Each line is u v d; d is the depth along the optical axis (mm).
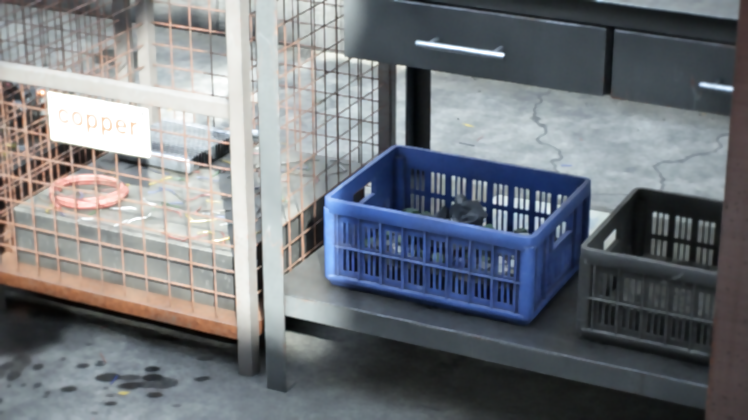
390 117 3596
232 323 3217
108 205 3414
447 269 3003
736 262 1141
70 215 3393
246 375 3241
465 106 4593
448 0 2747
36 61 4952
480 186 3562
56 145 3690
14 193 3585
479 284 2993
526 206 3464
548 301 3039
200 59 4962
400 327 3016
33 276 3406
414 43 2798
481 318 3012
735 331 1159
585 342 2929
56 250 3410
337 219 3070
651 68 2630
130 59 3862
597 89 2683
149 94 3111
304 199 3464
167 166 3591
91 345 3353
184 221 3365
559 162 4223
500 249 2949
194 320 3251
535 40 2700
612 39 2663
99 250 3359
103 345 3353
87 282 3380
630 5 2593
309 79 4798
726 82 2584
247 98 3033
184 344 3356
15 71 3232
